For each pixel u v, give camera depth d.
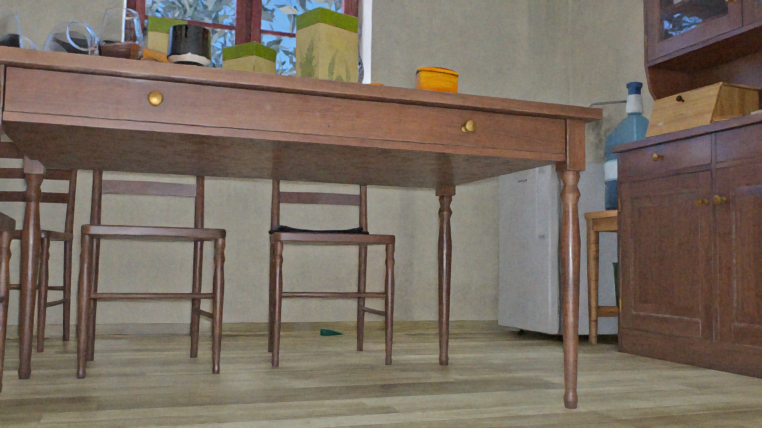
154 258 3.256
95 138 1.564
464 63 3.840
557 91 4.025
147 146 1.664
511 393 1.955
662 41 2.972
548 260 3.260
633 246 2.887
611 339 3.440
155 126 1.463
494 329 3.779
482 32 3.889
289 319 3.444
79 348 2.064
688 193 2.614
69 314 2.991
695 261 2.566
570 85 4.048
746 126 2.368
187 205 3.318
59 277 3.119
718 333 2.446
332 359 2.572
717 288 2.459
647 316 2.782
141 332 3.202
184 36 1.488
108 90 1.436
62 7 3.189
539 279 3.324
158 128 1.465
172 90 1.478
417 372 2.302
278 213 2.760
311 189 3.519
